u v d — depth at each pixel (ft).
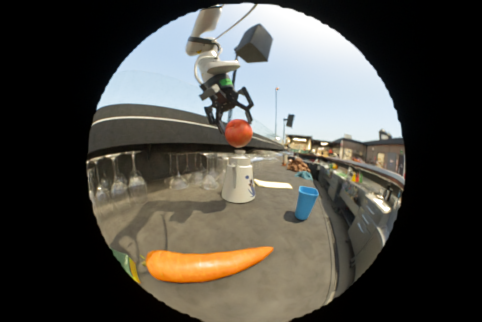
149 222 0.544
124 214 0.414
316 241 0.535
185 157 2.141
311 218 0.851
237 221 0.865
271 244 0.594
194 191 1.387
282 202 1.245
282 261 0.430
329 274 0.192
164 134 1.007
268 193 1.526
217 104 0.758
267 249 0.484
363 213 1.599
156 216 0.662
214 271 0.279
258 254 0.432
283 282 0.269
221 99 0.700
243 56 2.958
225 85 0.640
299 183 2.017
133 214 0.508
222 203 1.166
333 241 2.437
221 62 0.463
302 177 2.422
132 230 0.335
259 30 1.631
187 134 1.332
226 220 0.865
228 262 0.345
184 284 0.189
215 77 0.588
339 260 1.348
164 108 1.202
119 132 0.425
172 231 0.572
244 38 2.112
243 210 1.056
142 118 0.674
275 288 0.236
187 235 0.588
